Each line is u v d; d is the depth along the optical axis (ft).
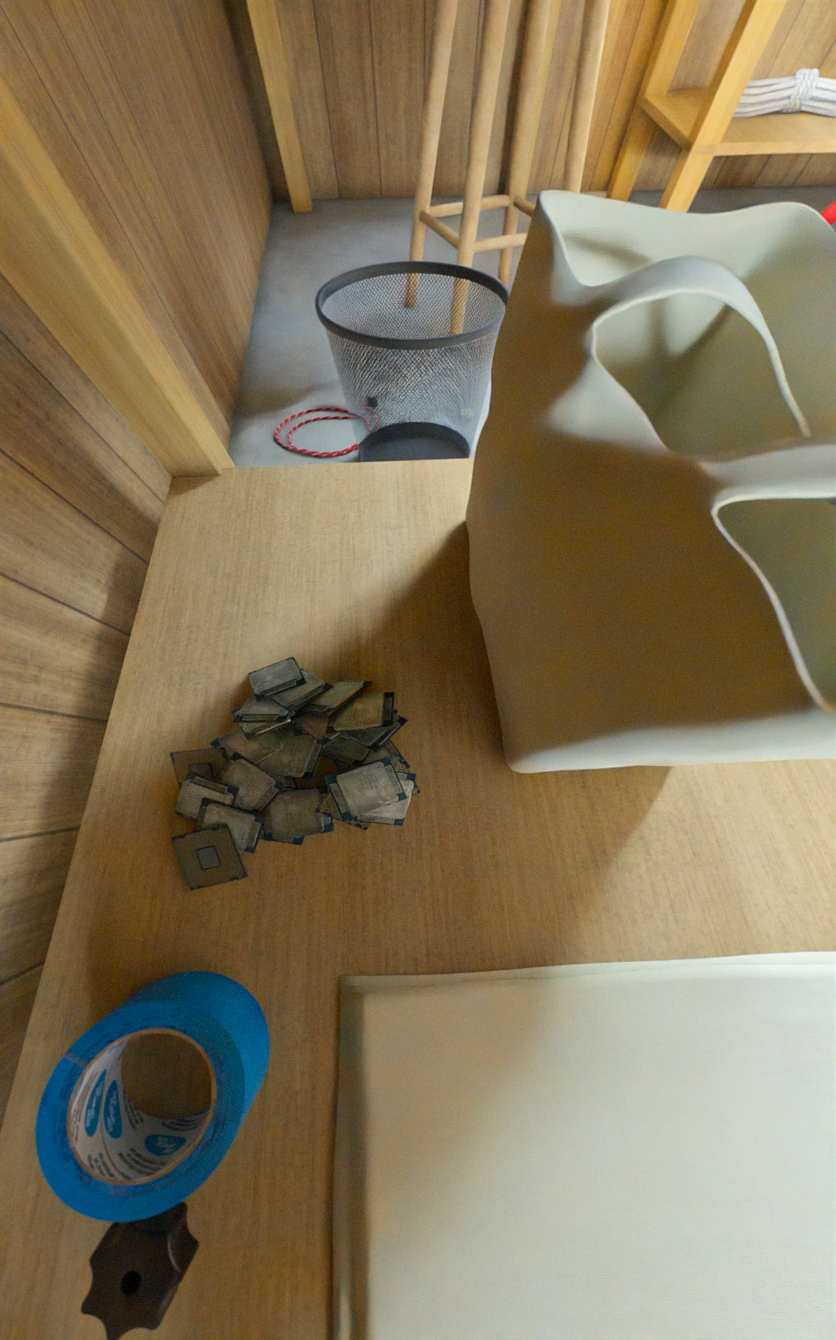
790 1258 0.701
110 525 1.532
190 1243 0.709
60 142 1.427
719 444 0.852
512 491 0.607
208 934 0.926
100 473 1.500
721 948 0.908
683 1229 0.716
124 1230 0.692
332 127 3.887
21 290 0.957
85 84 1.576
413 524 1.453
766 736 0.303
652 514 0.436
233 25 3.339
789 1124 0.772
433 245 3.886
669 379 0.980
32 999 1.101
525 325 0.666
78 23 1.562
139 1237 0.688
